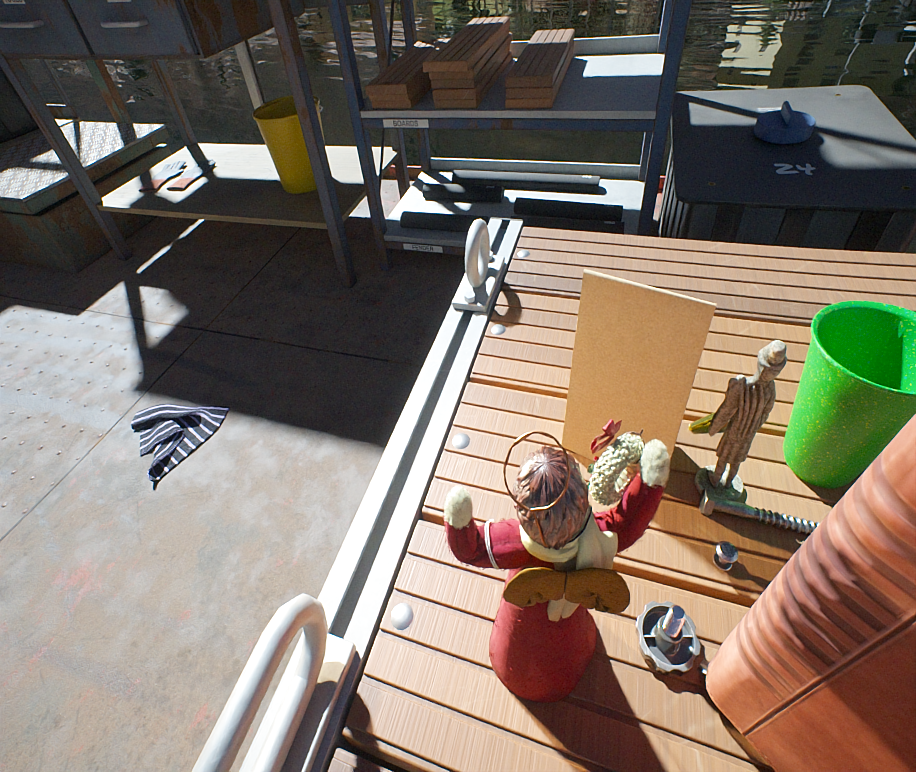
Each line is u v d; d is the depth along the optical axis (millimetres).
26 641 1003
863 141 1206
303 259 1947
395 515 382
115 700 907
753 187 1114
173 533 1138
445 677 301
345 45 1362
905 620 157
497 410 449
